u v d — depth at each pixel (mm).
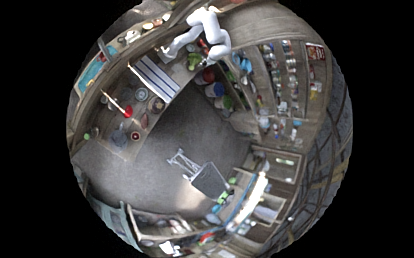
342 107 454
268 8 383
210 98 2082
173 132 1699
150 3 571
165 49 579
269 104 1873
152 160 1464
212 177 1147
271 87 1229
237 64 1115
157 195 1520
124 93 511
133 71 516
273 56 946
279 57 963
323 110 997
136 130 611
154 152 1485
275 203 3833
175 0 832
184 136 1862
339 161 537
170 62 705
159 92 693
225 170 2963
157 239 649
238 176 3315
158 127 1502
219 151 2627
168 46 588
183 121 1812
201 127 2119
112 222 384
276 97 1403
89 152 679
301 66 836
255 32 827
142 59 537
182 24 451
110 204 783
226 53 469
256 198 2445
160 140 1546
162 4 790
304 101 1249
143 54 531
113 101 461
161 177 1587
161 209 1562
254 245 1266
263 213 2212
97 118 384
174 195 1792
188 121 1886
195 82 1776
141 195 1290
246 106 2077
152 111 602
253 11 537
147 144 1395
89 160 662
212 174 1138
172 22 339
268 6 350
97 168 762
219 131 2528
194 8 284
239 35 980
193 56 715
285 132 2295
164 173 1628
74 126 143
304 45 447
